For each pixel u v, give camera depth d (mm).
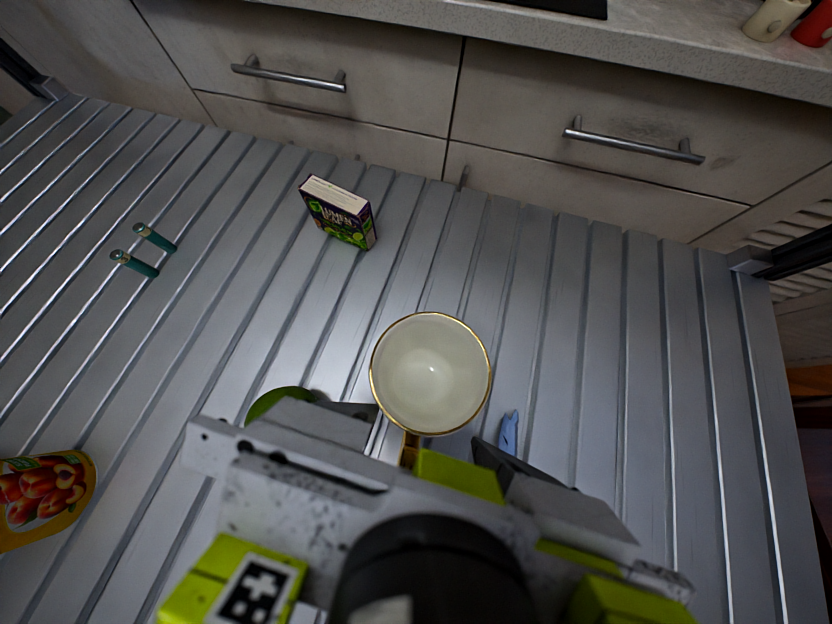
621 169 434
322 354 299
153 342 300
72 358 292
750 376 300
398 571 58
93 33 458
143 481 252
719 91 315
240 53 427
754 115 325
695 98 327
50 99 451
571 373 295
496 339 320
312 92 457
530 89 368
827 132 319
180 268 335
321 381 288
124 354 295
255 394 293
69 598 220
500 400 284
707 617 222
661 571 95
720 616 222
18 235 350
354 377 302
